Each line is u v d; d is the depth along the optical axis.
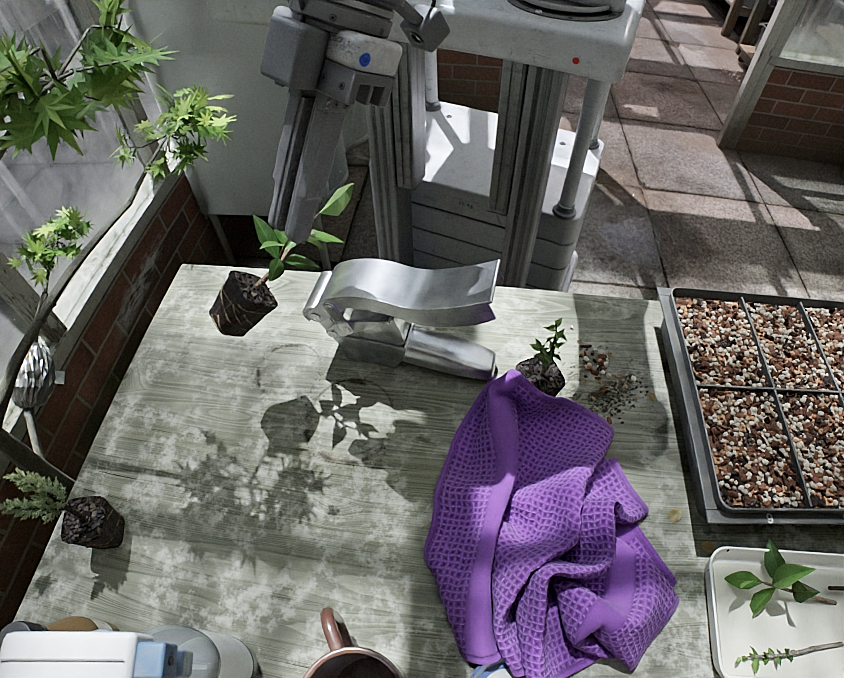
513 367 0.538
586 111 0.862
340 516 0.445
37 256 0.730
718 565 0.399
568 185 0.986
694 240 1.885
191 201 1.525
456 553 0.405
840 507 0.379
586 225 1.937
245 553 0.423
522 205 0.927
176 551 0.423
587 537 0.392
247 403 0.517
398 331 0.488
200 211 1.589
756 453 0.414
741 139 2.237
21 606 0.387
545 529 0.405
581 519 0.399
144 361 0.550
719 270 1.785
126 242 1.219
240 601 0.398
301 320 0.582
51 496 0.353
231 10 0.580
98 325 1.145
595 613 0.343
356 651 0.289
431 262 1.332
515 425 0.463
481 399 0.512
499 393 0.476
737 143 2.259
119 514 0.430
